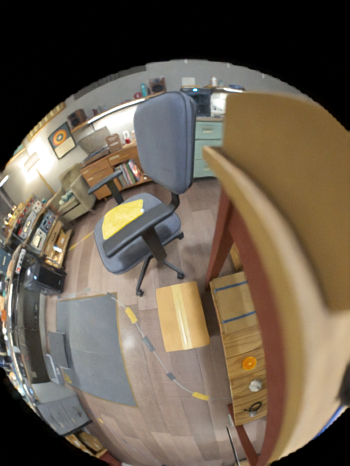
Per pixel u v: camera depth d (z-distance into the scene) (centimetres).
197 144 90.7
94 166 87.3
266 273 15.7
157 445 32.7
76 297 95.8
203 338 60.2
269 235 7.9
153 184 149.0
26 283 56.1
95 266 106.8
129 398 60.8
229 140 10.4
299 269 6.4
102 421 41.1
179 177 39.0
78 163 84.8
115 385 65.3
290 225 7.8
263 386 41.1
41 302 88.6
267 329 16.4
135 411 54.9
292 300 6.4
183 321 64.1
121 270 52.8
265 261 9.2
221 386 64.8
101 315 88.9
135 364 74.0
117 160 93.3
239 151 10.0
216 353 75.4
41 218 75.6
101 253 55.2
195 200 128.8
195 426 48.5
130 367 72.9
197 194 132.9
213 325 83.1
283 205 8.0
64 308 91.7
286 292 7.0
